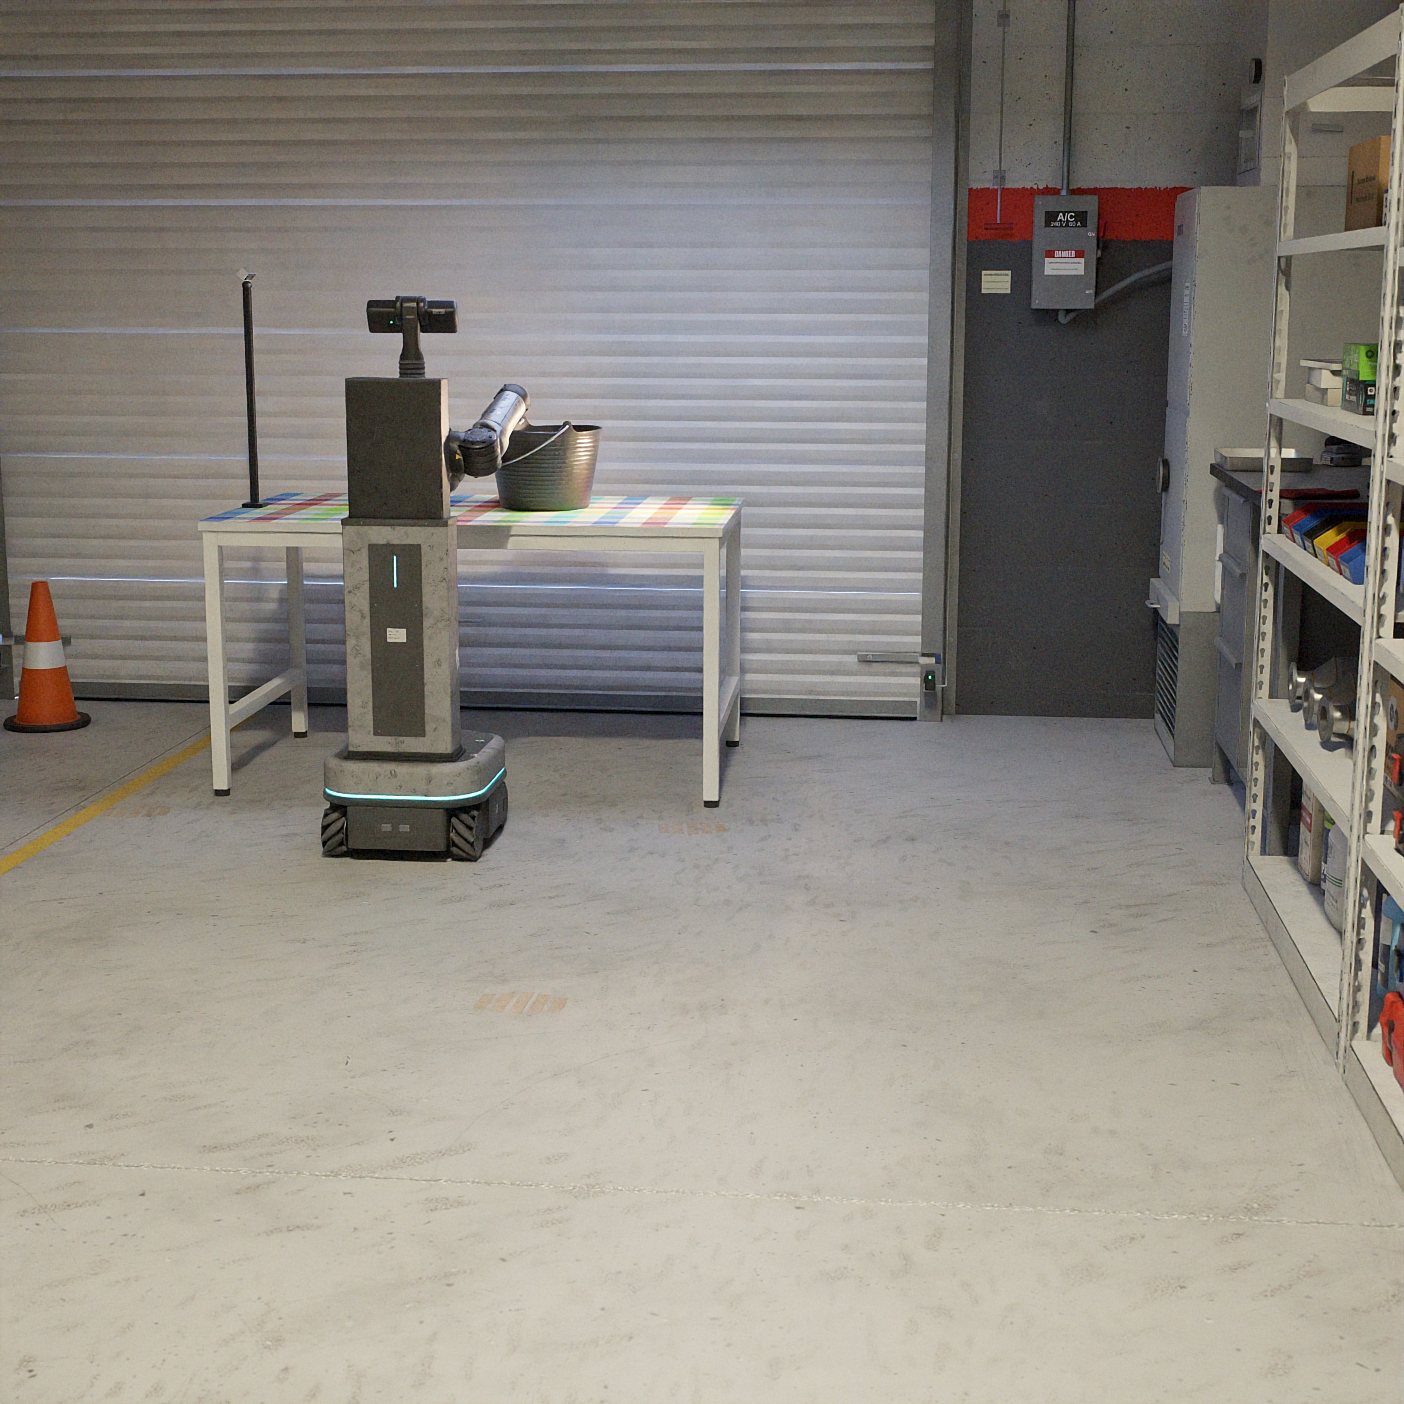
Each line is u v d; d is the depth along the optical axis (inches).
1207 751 242.58
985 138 259.89
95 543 278.04
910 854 205.24
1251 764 192.56
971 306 263.83
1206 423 235.76
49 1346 109.05
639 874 197.93
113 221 270.49
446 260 266.76
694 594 270.28
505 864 201.27
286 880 195.60
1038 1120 139.23
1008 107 258.91
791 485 266.82
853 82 257.70
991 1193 127.90
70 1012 159.61
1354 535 164.04
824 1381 105.74
